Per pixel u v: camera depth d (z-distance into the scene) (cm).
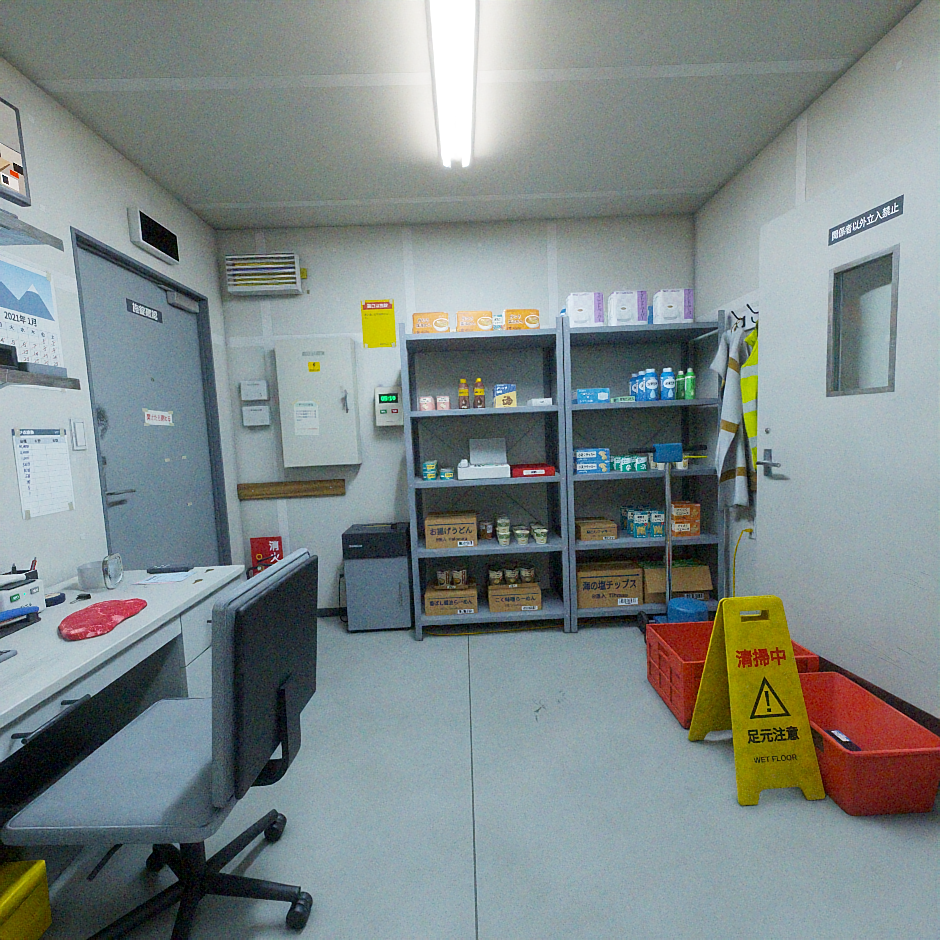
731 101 195.8
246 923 119.0
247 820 150.6
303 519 310.2
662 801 150.8
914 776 140.6
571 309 271.3
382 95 183.0
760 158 234.2
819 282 180.7
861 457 168.3
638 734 183.3
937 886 121.2
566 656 247.3
